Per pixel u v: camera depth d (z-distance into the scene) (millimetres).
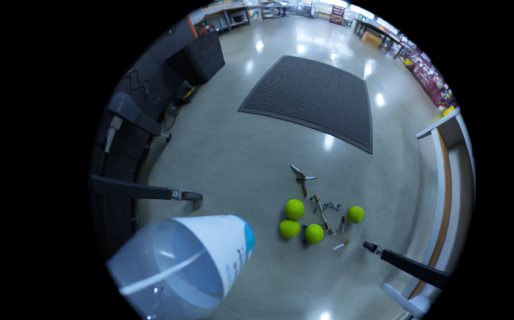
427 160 444
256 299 372
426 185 420
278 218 421
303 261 398
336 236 408
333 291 371
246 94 494
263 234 414
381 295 337
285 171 441
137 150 341
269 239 411
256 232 415
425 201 407
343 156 446
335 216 418
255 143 456
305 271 392
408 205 411
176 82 405
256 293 378
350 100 479
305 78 499
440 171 226
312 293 374
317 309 356
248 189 435
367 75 541
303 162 444
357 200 423
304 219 419
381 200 420
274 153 450
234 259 86
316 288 378
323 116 462
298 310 359
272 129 463
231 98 494
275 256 402
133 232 399
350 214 376
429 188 416
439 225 168
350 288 368
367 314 312
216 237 82
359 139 448
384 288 319
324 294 371
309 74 508
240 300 369
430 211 393
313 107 469
